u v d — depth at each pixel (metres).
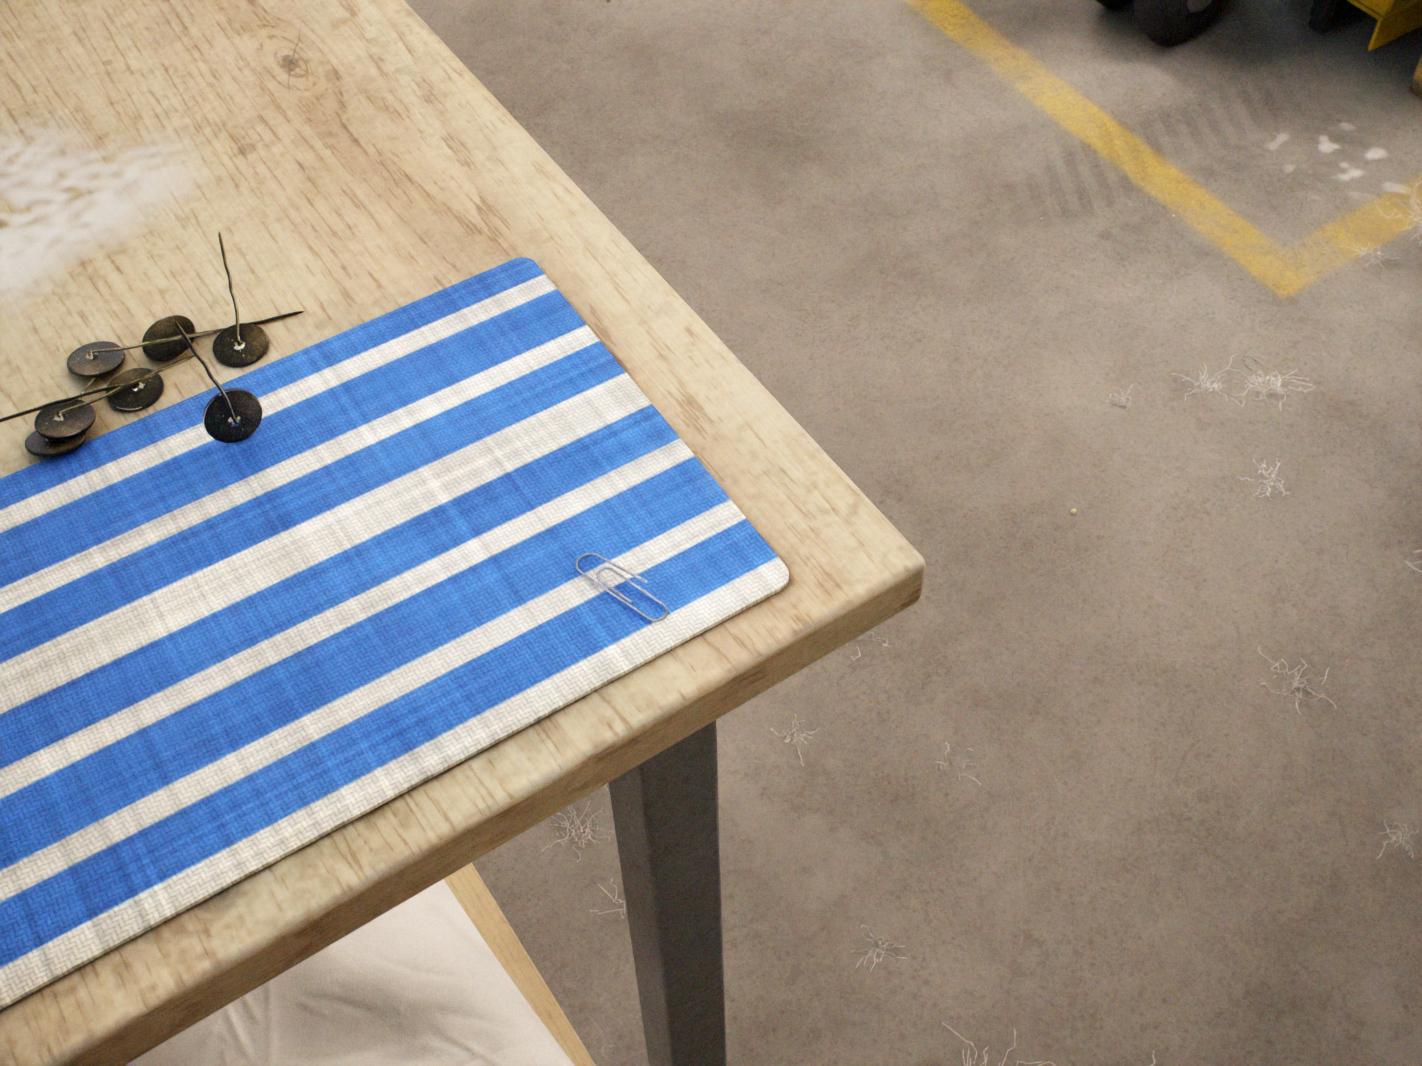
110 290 0.530
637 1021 1.285
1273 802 1.397
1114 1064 1.257
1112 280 1.810
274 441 0.483
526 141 0.574
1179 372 1.720
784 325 1.775
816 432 1.675
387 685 0.428
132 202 0.557
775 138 1.979
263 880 0.396
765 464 0.478
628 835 0.611
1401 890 1.344
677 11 2.150
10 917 0.388
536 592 0.447
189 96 0.594
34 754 0.417
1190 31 2.060
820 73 2.059
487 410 0.490
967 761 1.428
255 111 0.588
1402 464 1.634
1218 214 1.877
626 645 0.435
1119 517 1.597
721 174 1.938
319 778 0.411
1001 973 1.305
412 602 0.445
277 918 0.390
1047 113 2.000
